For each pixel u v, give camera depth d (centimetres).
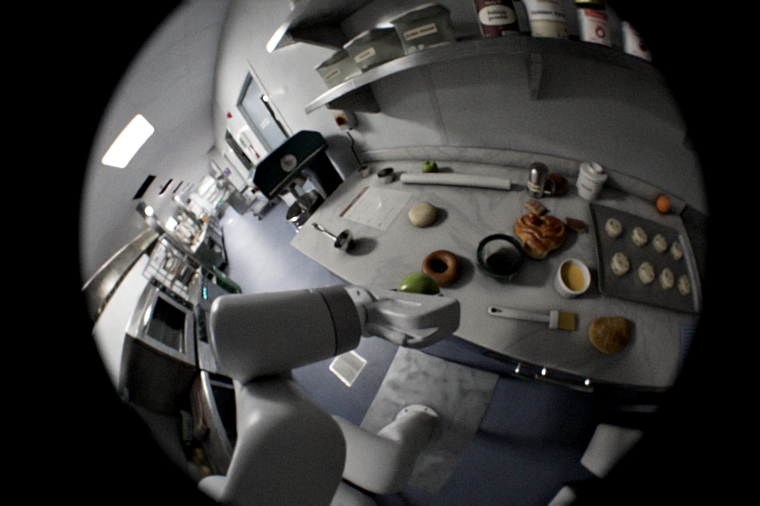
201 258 262.7
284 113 110.0
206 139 257.0
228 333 8.1
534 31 16.0
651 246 19.4
